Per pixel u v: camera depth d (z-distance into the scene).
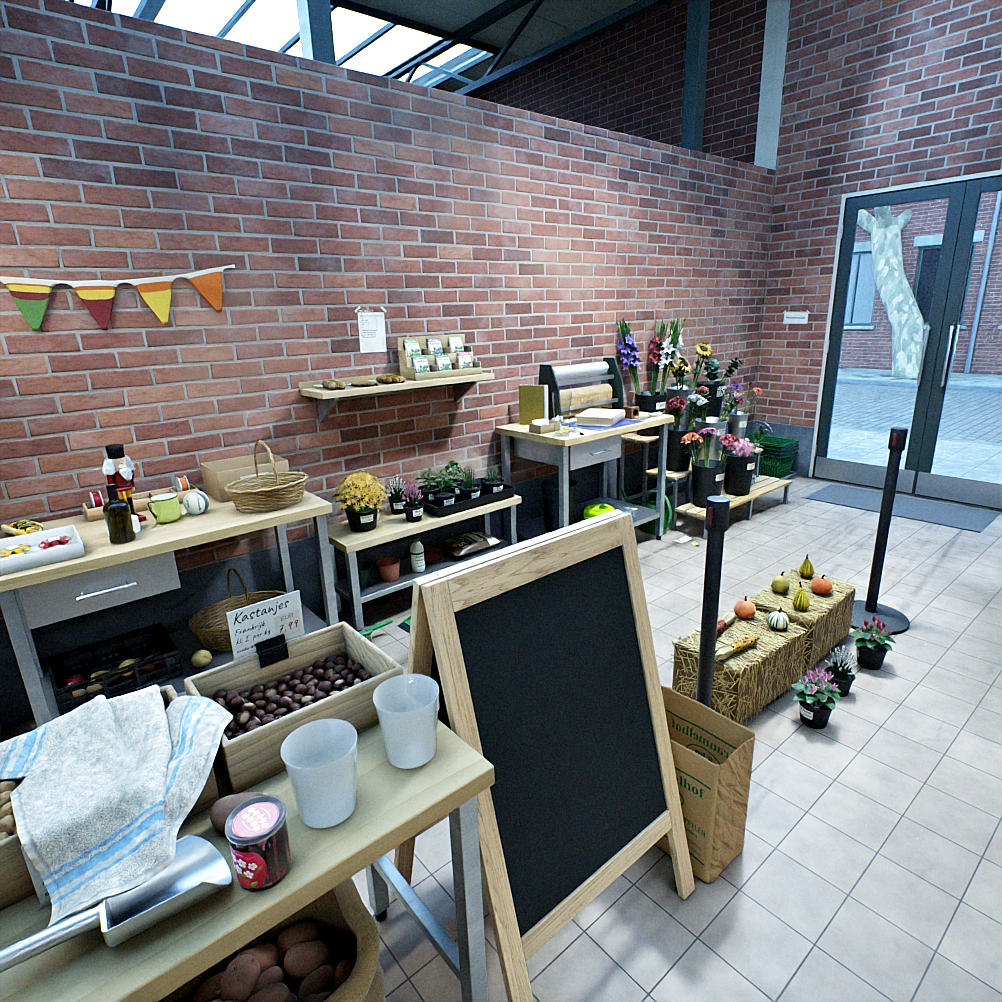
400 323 3.187
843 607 2.733
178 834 0.945
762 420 5.733
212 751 0.978
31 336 2.230
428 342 3.239
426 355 3.180
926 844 1.769
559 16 5.914
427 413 3.409
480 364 3.319
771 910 1.592
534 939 1.298
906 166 4.477
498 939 1.246
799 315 5.274
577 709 1.410
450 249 3.287
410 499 3.104
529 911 1.302
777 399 5.583
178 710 1.080
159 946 0.777
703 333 4.977
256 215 2.637
